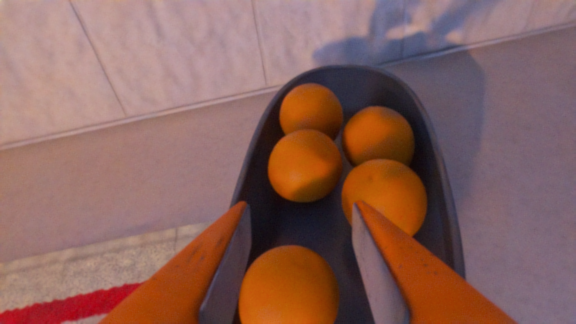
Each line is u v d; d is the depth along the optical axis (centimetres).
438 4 39.1
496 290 22.5
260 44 38.0
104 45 34.8
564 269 23.0
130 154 35.9
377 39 40.2
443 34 41.5
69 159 36.4
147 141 37.0
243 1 34.8
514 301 21.9
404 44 41.3
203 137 36.5
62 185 33.7
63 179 34.3
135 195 31.8
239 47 37.6
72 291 25.3
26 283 26.1
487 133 32.4
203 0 34.0
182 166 33.8
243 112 38.8
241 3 34.9
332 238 24.9
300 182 23.7
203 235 12.7
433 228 22.2
